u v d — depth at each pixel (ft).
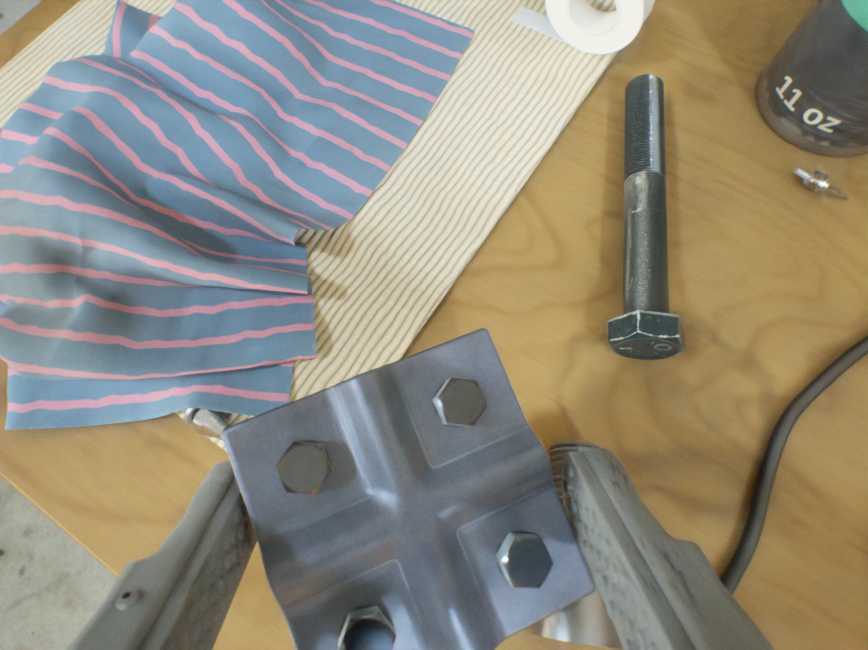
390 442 0.381
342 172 0.850
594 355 0.759
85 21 0.993
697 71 0.925
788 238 0.812
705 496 0.691
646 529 0.330
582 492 0.387
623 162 0.867
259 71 0.875
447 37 0.949
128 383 0.748
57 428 0.746
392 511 0.374
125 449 0.733
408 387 0.405
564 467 0.430
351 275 0.800
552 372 0.752
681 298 0.784
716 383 0.740
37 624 3.326
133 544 0.691
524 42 0.944
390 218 0.831
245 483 0.374
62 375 0.691
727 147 0.871
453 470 0.392
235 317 0.757
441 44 0.943
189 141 0.801
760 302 0.778
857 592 0.649
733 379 0.741
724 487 0.694
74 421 0.735
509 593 0.387
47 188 0.690
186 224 0.788
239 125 0.820
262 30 0.872
